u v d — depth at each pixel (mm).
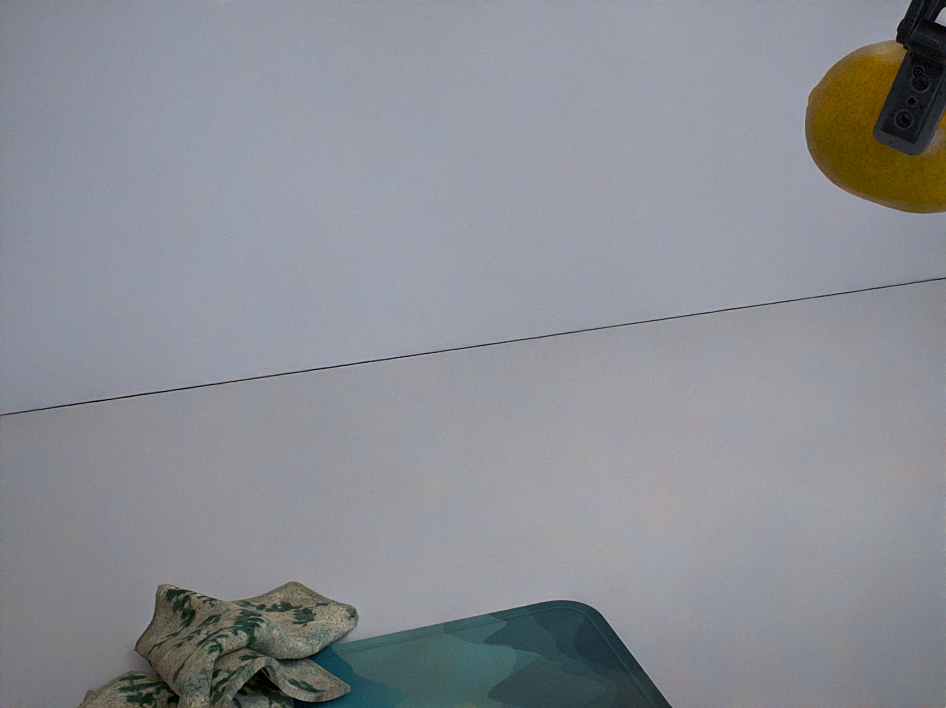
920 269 1391
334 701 727
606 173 1234
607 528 909
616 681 737
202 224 1129
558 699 723
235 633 689
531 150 1202
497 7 1144
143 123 1083
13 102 1045
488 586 841
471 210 1204
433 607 820
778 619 795
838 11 1252
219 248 1141
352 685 741
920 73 486
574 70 1187
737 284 1325
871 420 1065
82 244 1102
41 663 775
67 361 1134
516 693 729
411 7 1120
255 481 995
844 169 542
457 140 1175
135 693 699
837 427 1055
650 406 1106
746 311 1325
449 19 1134
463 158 1183
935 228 1378
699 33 1214
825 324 1282
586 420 1083
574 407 1109
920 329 1261
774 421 1069
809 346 1227
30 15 1027
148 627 772
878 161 524
